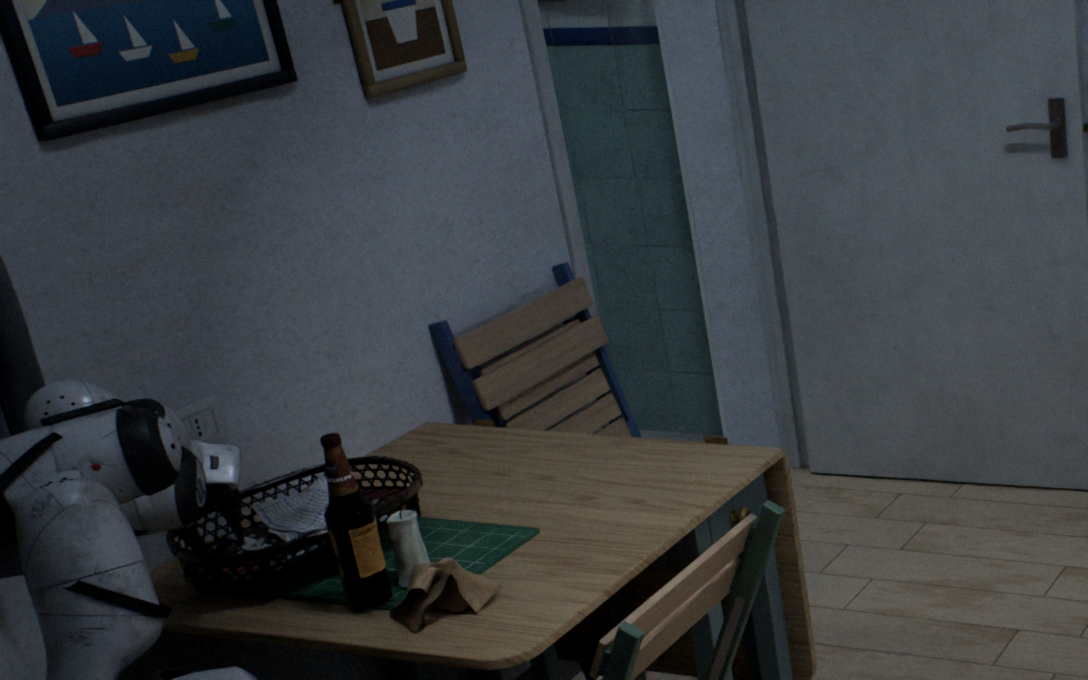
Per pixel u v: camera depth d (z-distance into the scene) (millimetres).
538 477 3033
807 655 3226
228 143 2899
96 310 2692
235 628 2581
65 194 2635
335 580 2699
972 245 4409
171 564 2827
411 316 3316
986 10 4155
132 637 1908
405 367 3310
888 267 4522
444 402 3417
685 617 2602
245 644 3000
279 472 3040
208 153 2863
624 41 4834
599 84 4922
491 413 3437
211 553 2729
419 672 2780
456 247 3422
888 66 4302
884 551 4341
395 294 3273
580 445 3165
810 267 4606
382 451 3231
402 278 3287
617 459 3080
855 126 4398
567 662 3841
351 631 2532
